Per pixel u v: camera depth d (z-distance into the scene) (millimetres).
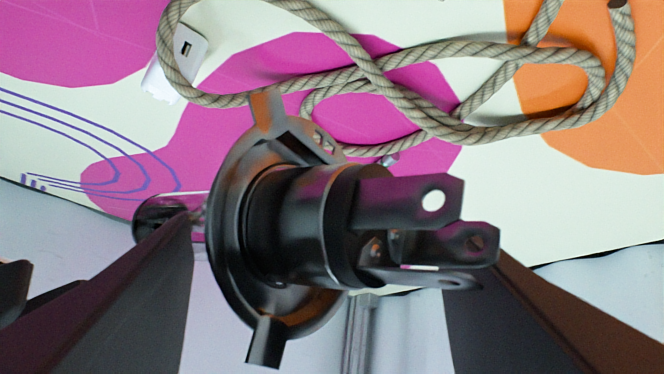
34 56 370
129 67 367
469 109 343
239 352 758
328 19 288
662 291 504
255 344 71
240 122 418
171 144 472
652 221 481
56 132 481
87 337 52
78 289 60
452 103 355
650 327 495
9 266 98
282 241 70
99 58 362
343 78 330
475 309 73
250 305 77
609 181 423
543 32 269
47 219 640
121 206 653
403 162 443
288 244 69
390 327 869
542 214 501
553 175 427
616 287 552
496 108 353
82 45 350
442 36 296
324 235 65
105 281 62
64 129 473
